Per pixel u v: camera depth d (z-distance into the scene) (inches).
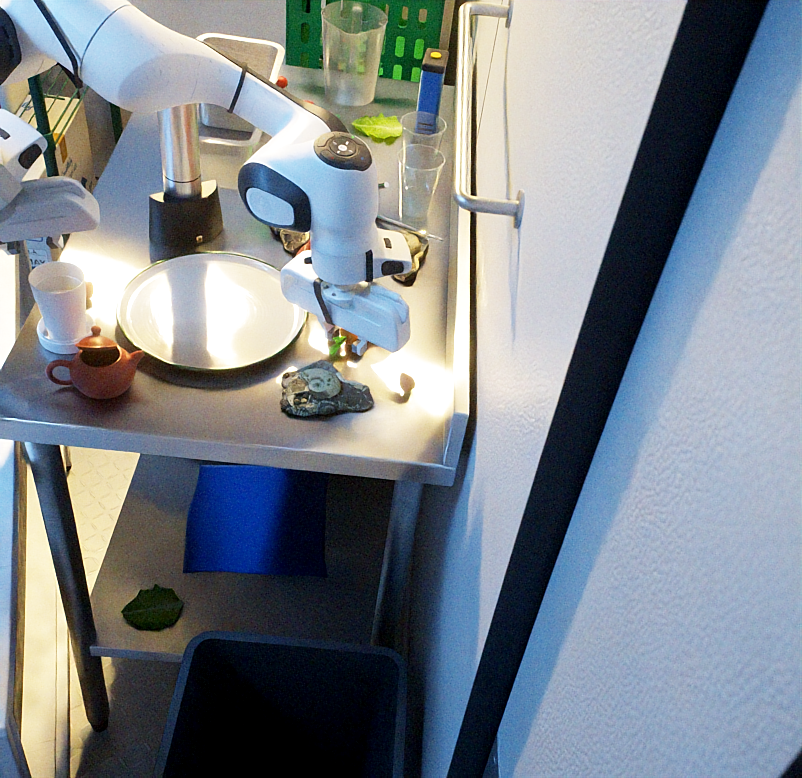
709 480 19.06
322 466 49.62
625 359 26.22
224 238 61.09
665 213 23.03
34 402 49.48
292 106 49.84
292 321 55.52
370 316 51.01
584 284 26.04
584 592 27.85
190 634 66.19
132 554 70.32
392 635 62.21
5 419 48.54
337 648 59.19
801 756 14.24
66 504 55.16
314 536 72.92
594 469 28.16
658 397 22.86
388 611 60.12
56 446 52.04
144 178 64.82
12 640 46.78
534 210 36.46
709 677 18.15
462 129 43.74
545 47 38.95
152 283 56.64
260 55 72.24
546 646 32.21
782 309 16.69
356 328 52.14
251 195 47.49
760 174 18.45
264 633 66.76
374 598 69.62
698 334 20.64
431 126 70.50
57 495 54.14
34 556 76.31
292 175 46.30
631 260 23.99
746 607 16.82
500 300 43.34
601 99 26.91
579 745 26.87
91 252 58.63
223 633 59.17
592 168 26.90
